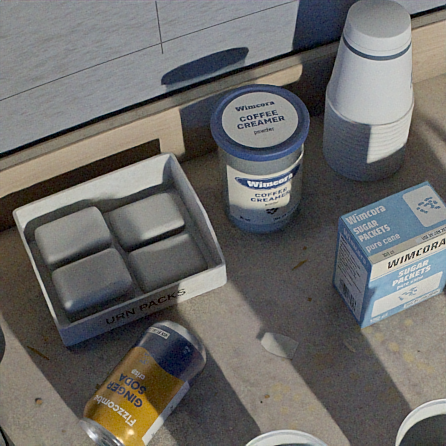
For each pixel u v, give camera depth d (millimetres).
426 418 735
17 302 917
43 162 896
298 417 839
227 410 847
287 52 936
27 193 925
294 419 838
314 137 989
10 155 892
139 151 940
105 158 928
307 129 826
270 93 851
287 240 929
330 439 827
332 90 884
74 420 853
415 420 728
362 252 786
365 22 802
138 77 885
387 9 809
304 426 835
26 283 927
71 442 843
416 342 866
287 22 897
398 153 935
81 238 894
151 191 956
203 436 837
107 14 800
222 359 871
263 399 850
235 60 917
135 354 808
